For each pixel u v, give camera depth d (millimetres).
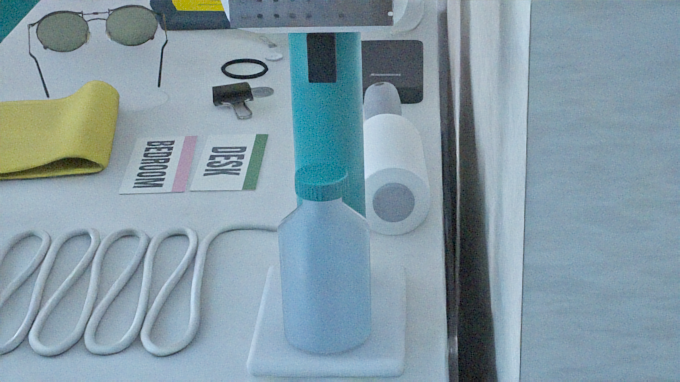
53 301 818
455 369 1739
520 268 575
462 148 1477
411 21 1343
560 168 542
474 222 1121
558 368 583
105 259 879
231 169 1008
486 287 903
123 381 741
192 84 1190
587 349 578
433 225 910
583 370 583
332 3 654
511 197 634
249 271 857
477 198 1053
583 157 540
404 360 741
